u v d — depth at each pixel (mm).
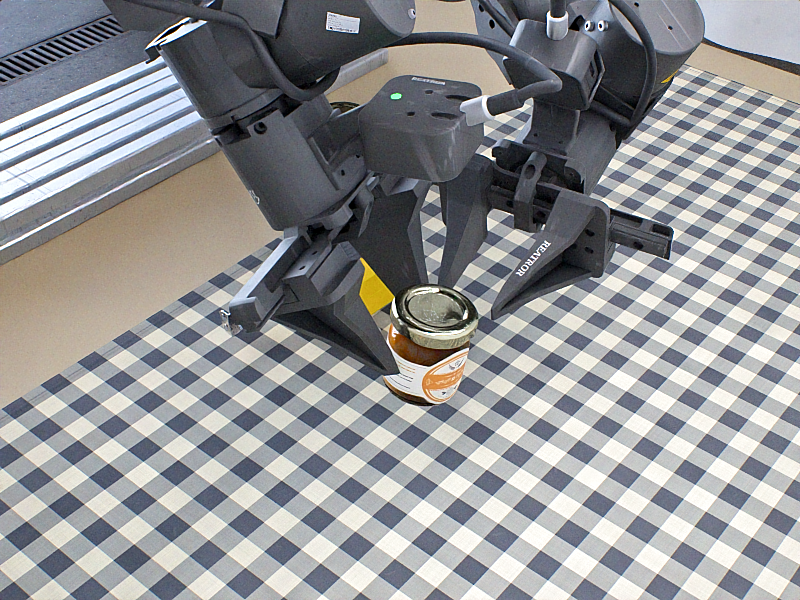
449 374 572
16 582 608
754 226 903
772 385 753
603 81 642
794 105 1068
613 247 640
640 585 619
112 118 939
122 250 852
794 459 699
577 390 743
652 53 594
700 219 908
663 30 618
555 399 735
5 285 813
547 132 640
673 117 1042
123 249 853
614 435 711
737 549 641
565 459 693
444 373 569
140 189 911
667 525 653
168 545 631
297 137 508
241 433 702
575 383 748
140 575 614
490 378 749
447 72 1101
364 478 675
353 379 744
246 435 700
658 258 864
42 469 673
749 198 936
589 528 650
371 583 614
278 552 629
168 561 622
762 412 731
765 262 864
